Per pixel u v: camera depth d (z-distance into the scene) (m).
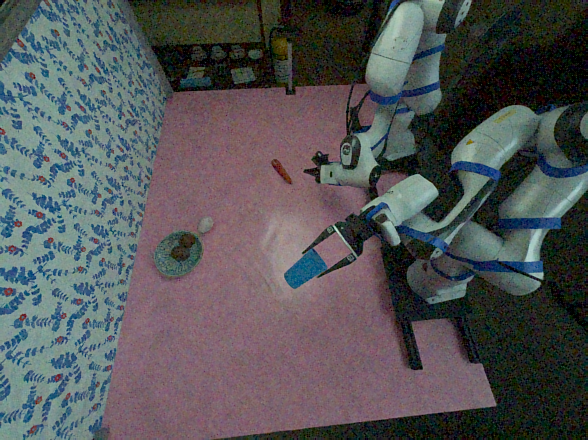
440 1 0.566
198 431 0.769
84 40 0.813
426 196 0.556
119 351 0.858
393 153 1.184
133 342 0.870
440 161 2.346
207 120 1.327
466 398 0.818
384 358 0.863
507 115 0.552
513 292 0.603
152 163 1.182
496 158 0.555
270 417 0.787
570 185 0.540
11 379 0.537
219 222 1.073
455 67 2.011
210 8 1.508
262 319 0.910
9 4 0.579
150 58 1.214
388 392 0.821
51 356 0.628
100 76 0.875
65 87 0.727
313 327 0.902
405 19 0.560
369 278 0.982
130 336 0.878
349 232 0.592
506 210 0.607
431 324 0.913
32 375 0.580
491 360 1.643
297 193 1.143
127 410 0.788
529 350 1.673
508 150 0.553
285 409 0.797
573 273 1.906
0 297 0.528
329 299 0.945
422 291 0.893
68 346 0.677
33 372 0.583
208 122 1.321
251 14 1.555
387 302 0.944
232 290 0.952
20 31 0.581
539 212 0.560
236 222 1.075
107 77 0.911
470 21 1.706
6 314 0.536
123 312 0.906
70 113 0.738
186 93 1.413
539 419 1.512
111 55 0.942
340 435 1.462
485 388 0.831
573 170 0.529
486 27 1.482
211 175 1.177
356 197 1.140
